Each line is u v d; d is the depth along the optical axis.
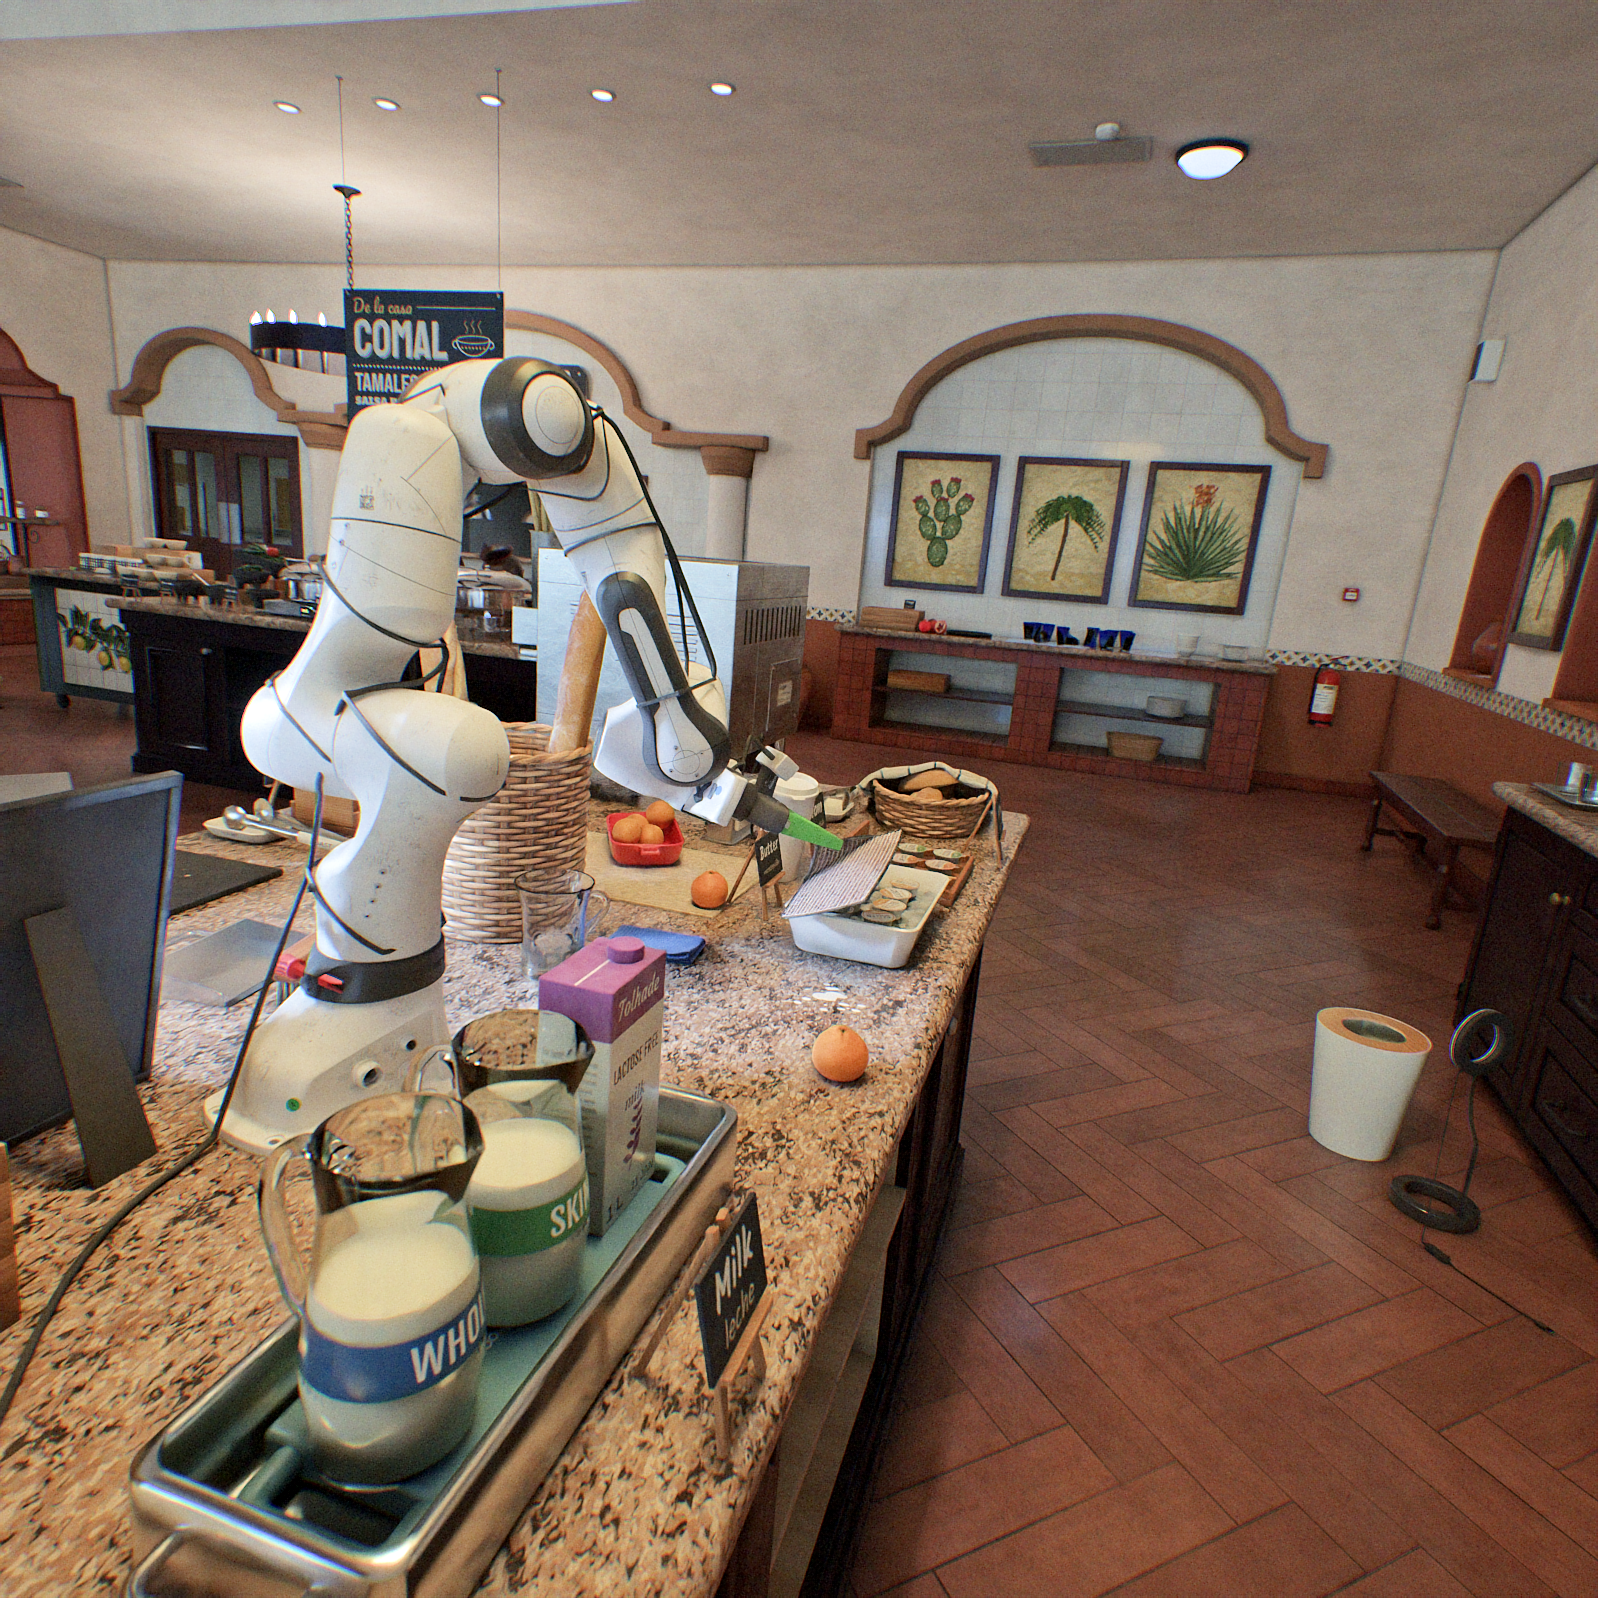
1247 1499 1.708
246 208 7.843
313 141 6.287
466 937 1.350
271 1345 0.593
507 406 0.892
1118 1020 3.439
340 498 0.887
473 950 1.328
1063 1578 1.550
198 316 9.860
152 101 5.940
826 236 7.210
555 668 2.020
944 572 8.170
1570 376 5.109
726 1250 0.632
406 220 7.728
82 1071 0.828
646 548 1.078
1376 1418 1.897
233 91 5.668
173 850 0.916
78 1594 0.532
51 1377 0.654
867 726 8.073
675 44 4.648
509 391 0.891
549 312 8.721
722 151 5.829
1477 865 5.216
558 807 1.344
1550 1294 2.279
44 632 6.844
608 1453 0.624
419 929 0.959
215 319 9.806
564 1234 0.660
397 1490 0.560
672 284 8.335
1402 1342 2.090
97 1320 0.699
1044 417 7.728
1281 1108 2.957
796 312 8.063
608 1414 0.651
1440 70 4.443
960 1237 2.277
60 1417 0.628
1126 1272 2.213
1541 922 2.800
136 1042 0.958
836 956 1.390
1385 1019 2.813
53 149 6.974
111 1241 0.772
